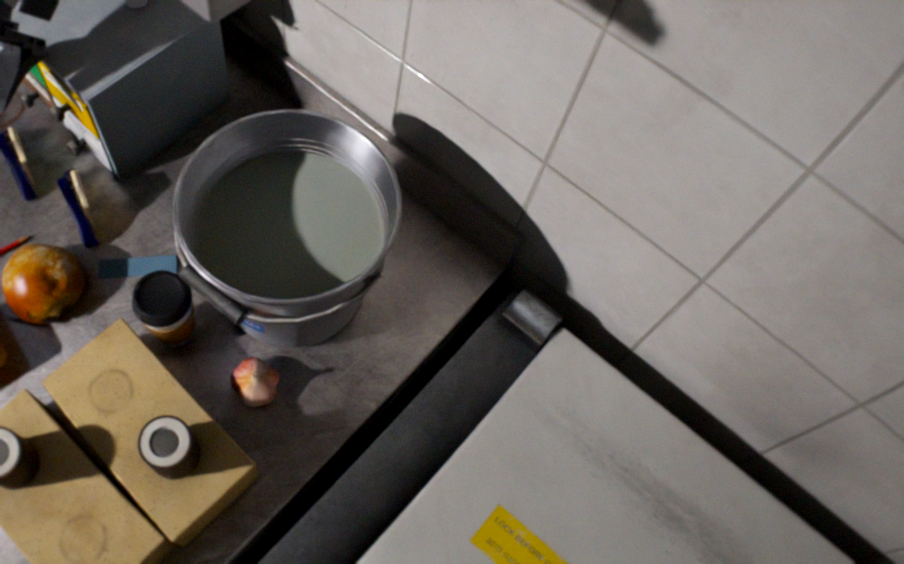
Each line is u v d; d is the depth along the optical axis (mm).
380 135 944
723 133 570
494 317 883
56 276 841
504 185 840
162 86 918
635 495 746
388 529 718
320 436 814
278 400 832
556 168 754
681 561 710
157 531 689
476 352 858
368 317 894
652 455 770
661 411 797
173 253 922
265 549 893
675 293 741
